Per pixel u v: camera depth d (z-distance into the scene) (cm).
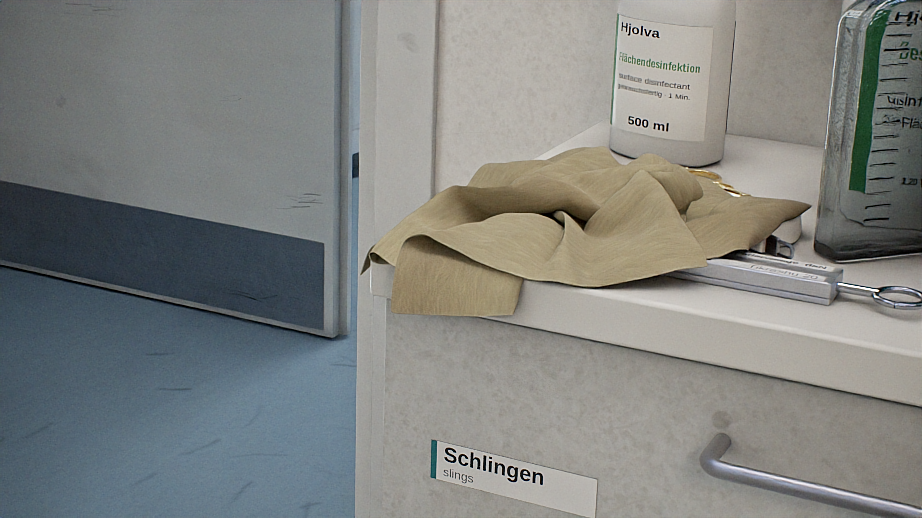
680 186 97.5
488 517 97.7
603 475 93.2
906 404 83.8
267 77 299.9
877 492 85.9
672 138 113.2
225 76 304.1
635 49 113.1
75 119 323.8
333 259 304.8
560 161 101.5
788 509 88.5
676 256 89.3
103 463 256.9
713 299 87.8
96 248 330.7
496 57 131.6
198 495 247.5
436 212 96.5
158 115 313.9
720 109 113.3
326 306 308.4
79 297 328.9
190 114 310.4
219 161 310.3
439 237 92.1
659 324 87.2
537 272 90.3
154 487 249.6
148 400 280.9
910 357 81.4
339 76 294.9
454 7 132.0
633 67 113.6
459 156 135.7
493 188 95.8
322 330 310.4
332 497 248.3
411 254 92.5
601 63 127.6
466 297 90.5
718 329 85.7
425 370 96.7
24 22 322.8
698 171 111.4
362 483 171.9
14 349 301.3
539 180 96.0
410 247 92.8
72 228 332.1
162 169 317.2
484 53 132.0
